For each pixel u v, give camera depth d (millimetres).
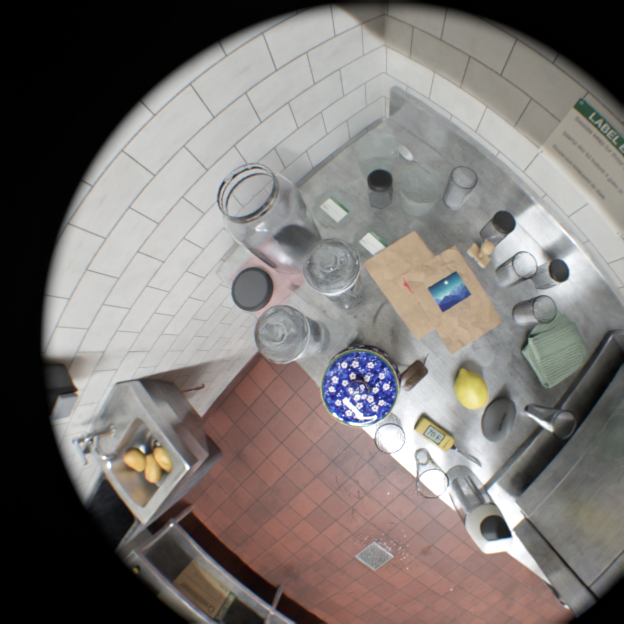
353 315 580
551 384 542
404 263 580
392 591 1418
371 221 588
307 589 1418
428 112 497
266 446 1457
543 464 567
